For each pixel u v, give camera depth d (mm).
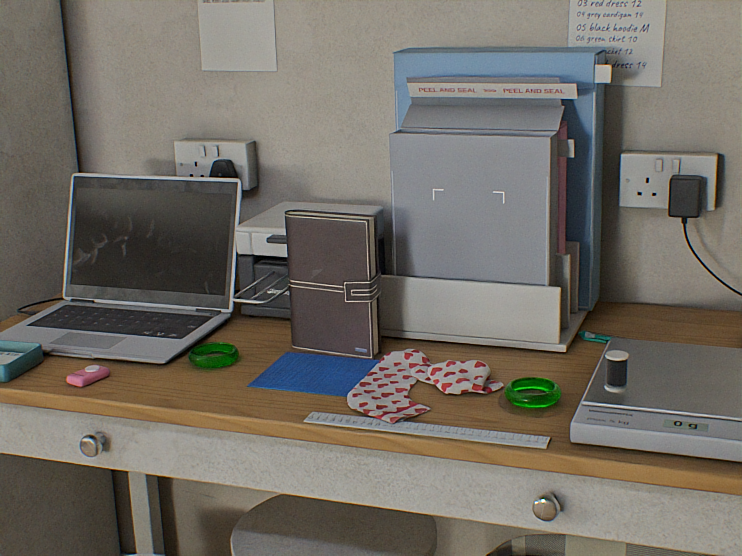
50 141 2045
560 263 1656
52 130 2049
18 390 1554
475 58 1703
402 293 1677
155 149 2082
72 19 2066
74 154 2118
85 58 2079
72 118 2104
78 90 2103
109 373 1604
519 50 1705
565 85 1607
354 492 1439
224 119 2015
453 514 1397
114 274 1884
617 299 1857
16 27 1934
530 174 1578
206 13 1968
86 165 2144
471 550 2087
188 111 2036
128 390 1538
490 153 1590
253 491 2221
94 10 2045
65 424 1573
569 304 1672
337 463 1435
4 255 1944
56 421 1577
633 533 1320
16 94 1946
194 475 1520
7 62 1918
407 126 1679
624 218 1815
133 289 1871
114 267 1884
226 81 1993
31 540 2070
